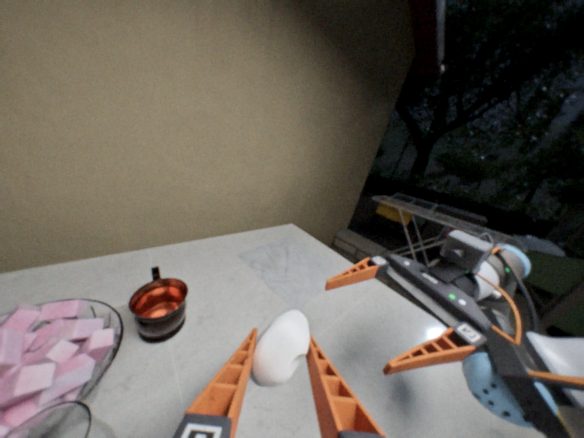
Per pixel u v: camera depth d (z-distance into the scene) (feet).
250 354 0.377
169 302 1.382
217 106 2.502
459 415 1.155
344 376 1.225
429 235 10.580
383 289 2.176
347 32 3.416
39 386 0.591
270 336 0.434
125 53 1.774
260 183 3.578
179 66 2.072
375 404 1.118
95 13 1.572
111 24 1.650
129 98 1.920
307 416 1.004
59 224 1.975
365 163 6.260
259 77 2.707
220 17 2.126
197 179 2.742
